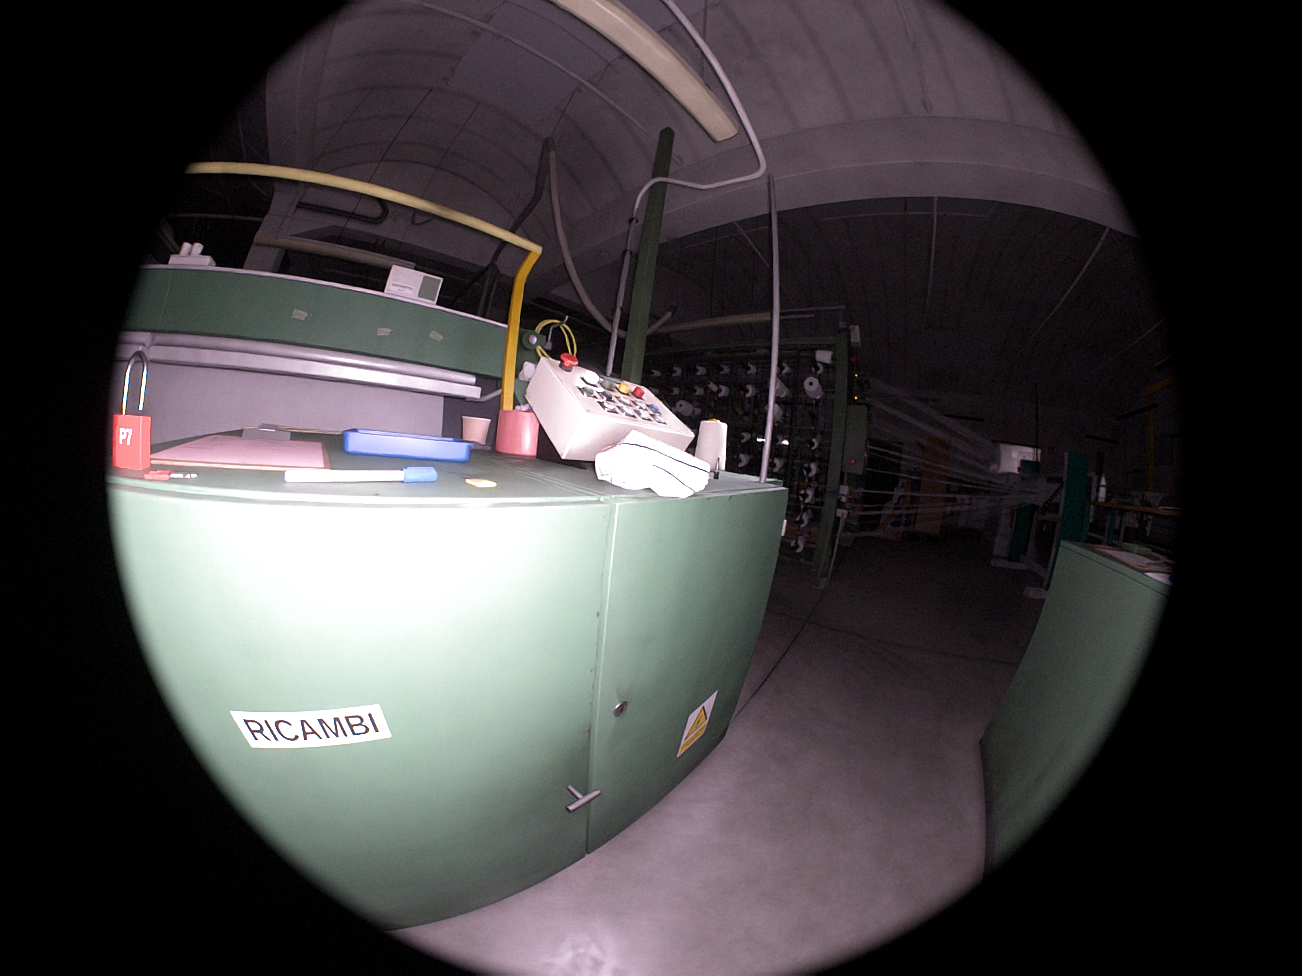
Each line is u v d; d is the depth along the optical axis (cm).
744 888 25.3
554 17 86.9
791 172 169.3
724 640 59.2
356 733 11.8
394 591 16.4
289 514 10.9
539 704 26.0
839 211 334.1
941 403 694.5
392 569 16.4
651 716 42.4
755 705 102.7
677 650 45.0
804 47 87.7
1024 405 495.2
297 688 9.2
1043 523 423.8
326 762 8.7
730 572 55.3
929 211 252.9
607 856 36.7
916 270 428.1
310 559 11.9
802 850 33.7
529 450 72.5
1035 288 255.1
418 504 19.0
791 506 505.4
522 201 342.8
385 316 77.2
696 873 31.8
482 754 20.5
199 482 6.5
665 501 37.9
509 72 144.8
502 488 29.1
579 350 1225.7
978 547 352.1
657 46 43.8
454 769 17.9
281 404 67.9
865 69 80.8
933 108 74.4
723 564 52.5
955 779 34.8
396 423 107.8
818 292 643.0
